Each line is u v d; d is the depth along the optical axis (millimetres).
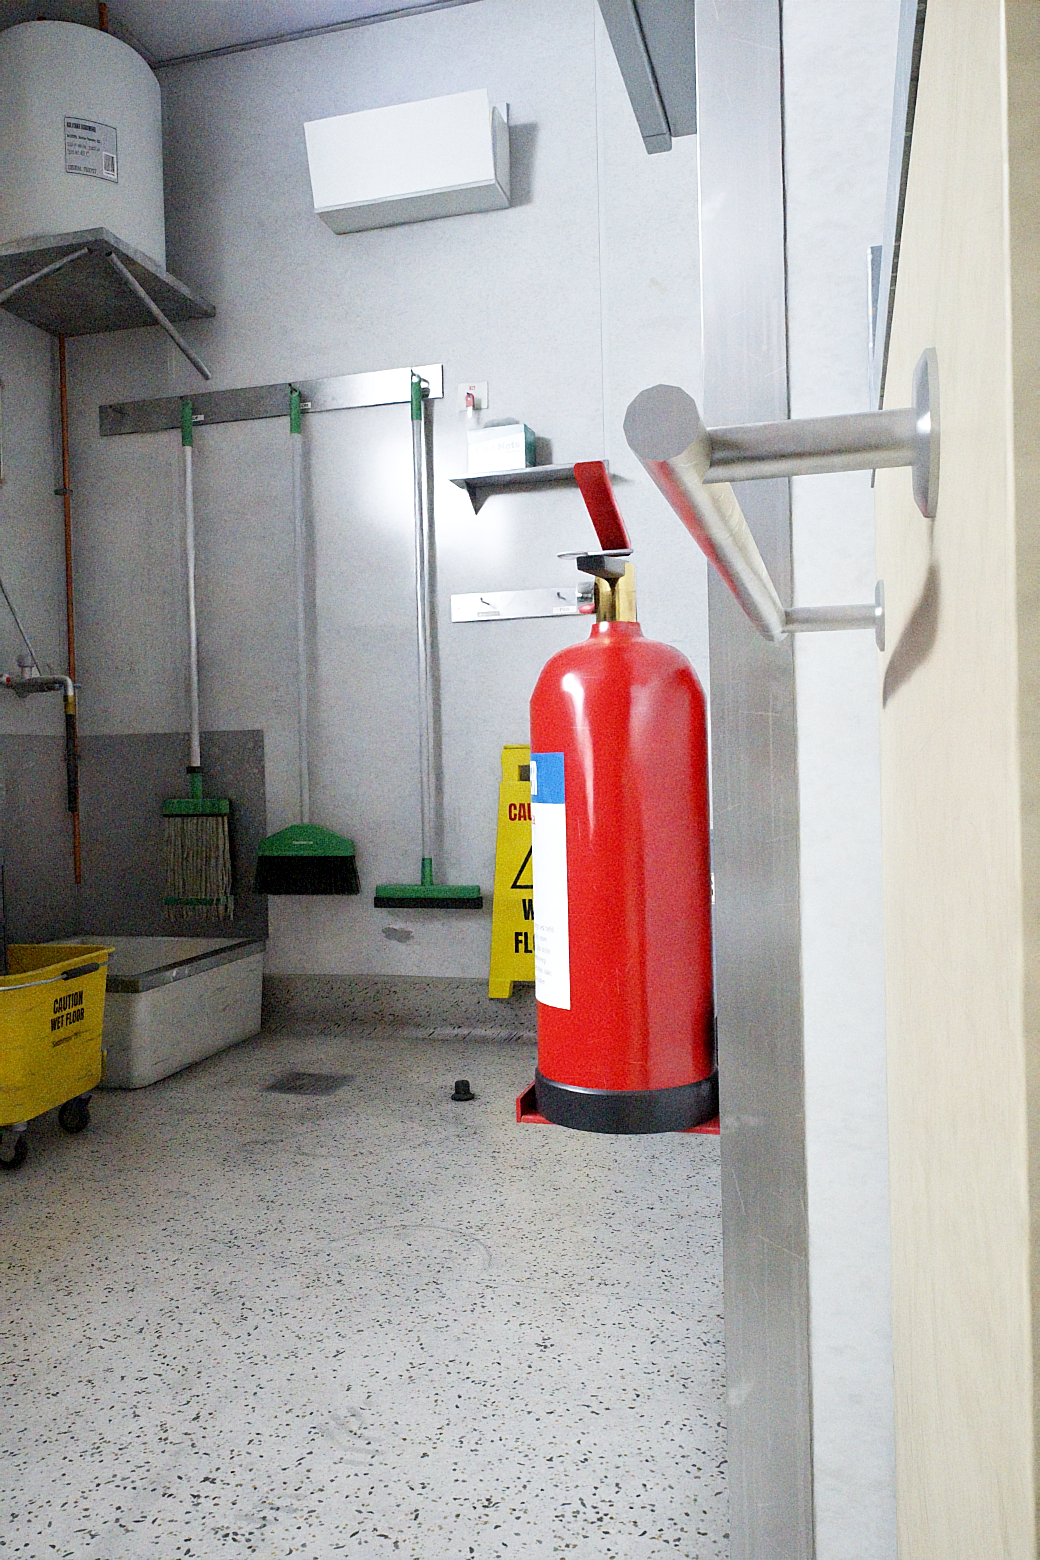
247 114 3149
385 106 3042
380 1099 2488
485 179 2835
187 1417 1284
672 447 239
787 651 725
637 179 2867
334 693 3111
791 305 722
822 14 714
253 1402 1311
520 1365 1377
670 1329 1454
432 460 3024
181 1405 1309
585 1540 1066
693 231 2833
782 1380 733
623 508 2891
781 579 725
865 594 713
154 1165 2107
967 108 179
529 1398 1305
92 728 3315
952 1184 247
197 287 3199
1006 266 144
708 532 317
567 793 903
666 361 2856
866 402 711
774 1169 732
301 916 3149
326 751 3120
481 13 2967
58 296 3025
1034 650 144
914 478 257
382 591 3068
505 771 2929
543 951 931
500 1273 1625
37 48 2773
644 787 887
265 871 3170
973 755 188
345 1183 1992
